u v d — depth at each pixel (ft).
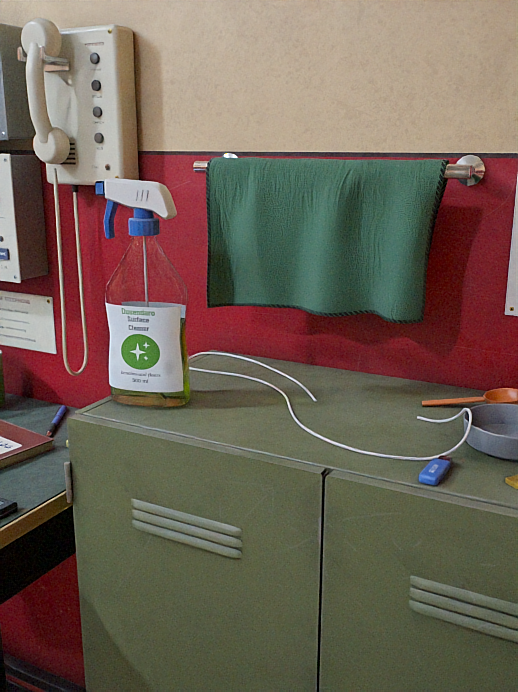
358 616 2.315
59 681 4.676
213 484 2.469
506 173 2.788
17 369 4.314
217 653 2.641
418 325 3.092
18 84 3.658
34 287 4.094
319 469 2.290
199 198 3.454
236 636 2.579
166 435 2.556
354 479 2.221
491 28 2.696
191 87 3.338
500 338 2.943
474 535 2.066
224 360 3.430
